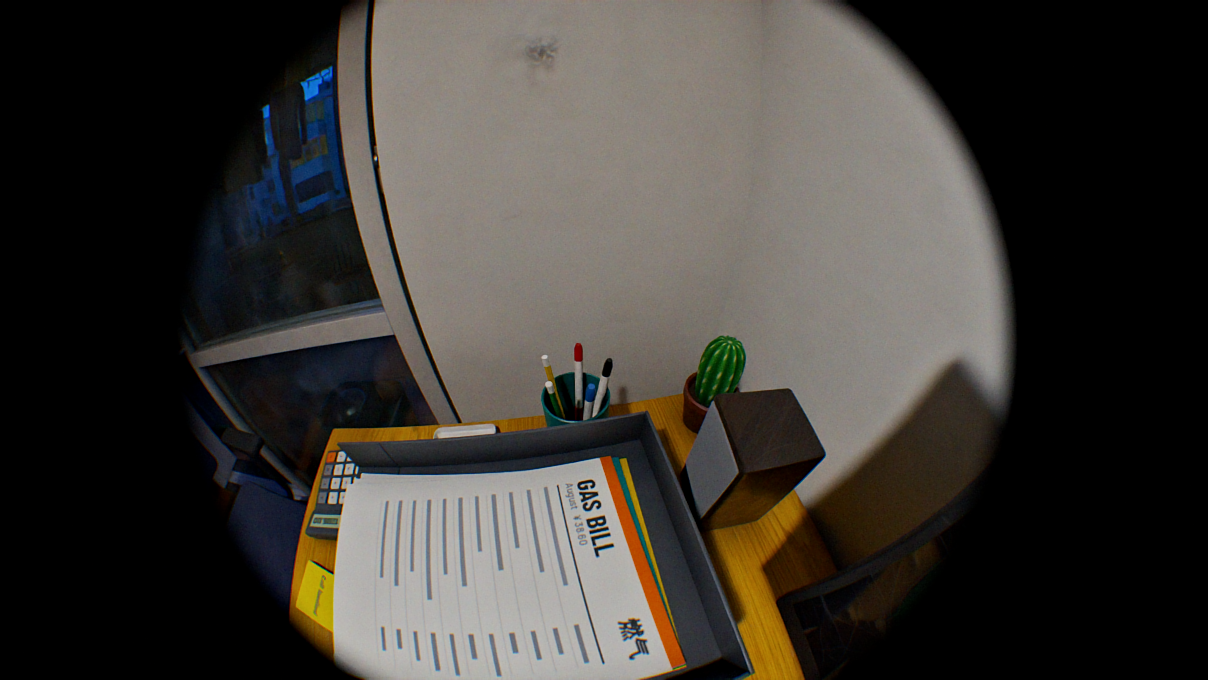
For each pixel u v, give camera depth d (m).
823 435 0.288
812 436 0.210
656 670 0.121
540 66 0.237
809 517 0.278
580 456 0.289
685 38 0.231
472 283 0.383
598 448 0.297
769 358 0.392
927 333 0.151
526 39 0.213
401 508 0.218
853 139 0.181
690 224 0.394
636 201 0.361
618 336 0.489
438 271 0.361
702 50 0.242
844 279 0.245
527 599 0.169
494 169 0.302
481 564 0.189
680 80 0.268
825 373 0.286
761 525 0.283
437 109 0.241
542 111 0.272
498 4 0.175
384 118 0.226
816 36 0.151
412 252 0.336
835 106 0.184
